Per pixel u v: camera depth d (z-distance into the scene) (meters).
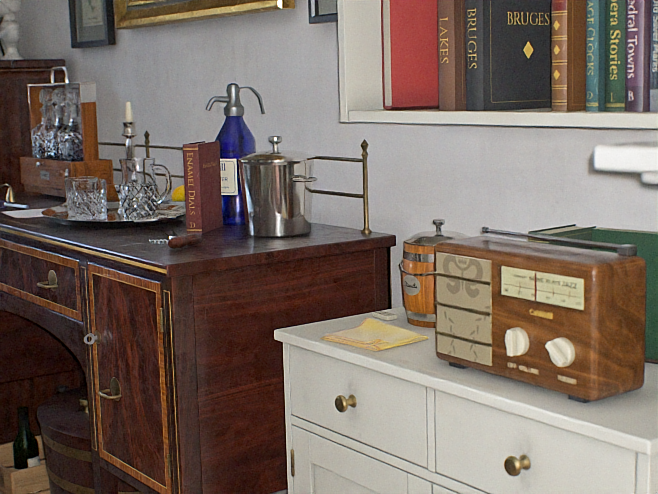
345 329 1.922
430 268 1.926
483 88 1.743
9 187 3.143
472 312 1.610
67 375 3.672
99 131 3.465
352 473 1.843
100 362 2.293
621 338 1.466
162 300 2.030
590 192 1.882
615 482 1.379
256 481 2.146
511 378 1.574
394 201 2.314
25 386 3.590
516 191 2.024
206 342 2.048
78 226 2.532
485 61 1.740
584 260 1.465
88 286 2.302
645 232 1.664
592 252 1.529
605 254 1.509
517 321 1.546
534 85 1.808
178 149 2.934
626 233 1.679
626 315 1.467
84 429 2.662
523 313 1.534
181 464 2.044
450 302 1.652
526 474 1.507
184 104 3.001
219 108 2.853
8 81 3.453
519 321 1.542
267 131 2.680
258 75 2.685
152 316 2.071
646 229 1.795
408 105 1.936
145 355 2.114
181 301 2.008
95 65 3.436
